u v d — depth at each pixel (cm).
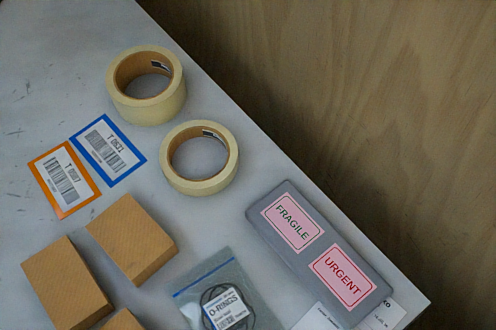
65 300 60.9
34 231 68.5
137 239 63.9
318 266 63.1
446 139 56.2
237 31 82.2
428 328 92.5
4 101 77.5
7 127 75.6
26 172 72.3
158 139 73.9
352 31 58.1
